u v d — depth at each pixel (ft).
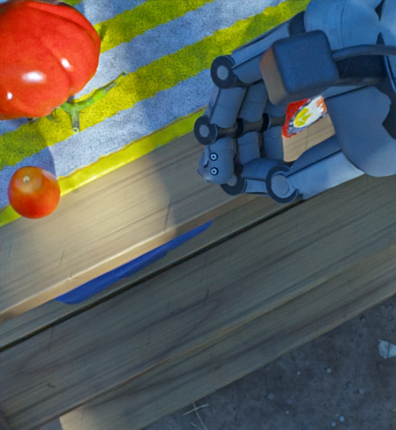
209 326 2.795
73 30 1.572
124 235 1.666
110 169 1.712
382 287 4.046
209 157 1.163
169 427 4.273
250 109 1.181
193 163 1.722
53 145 1.731
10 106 1.557
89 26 1.619
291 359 4.393
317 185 1.125
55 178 1.622
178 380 3.904
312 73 0.782
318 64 0.783
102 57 1.809
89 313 2.823
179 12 1.848
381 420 4.257
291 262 2.872
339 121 0.990
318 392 4.323
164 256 2.805
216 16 1.842
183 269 2.873
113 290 2.852
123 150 1.722
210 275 2.863
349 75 0.868
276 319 4.002
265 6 1.849
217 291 2.840
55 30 1.556
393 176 2.983
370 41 0.932
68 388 2.727
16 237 1.671
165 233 1.672
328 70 0.784
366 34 0.936
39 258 1.653
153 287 2.852
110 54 1.811
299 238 2.904
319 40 0.783
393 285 4.049
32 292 1.626
